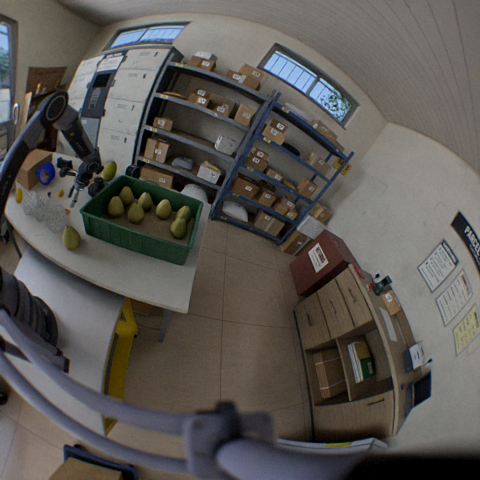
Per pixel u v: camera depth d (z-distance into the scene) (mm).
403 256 1188
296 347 1403
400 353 657
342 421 559
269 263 2169
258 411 70
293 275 2145
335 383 1026
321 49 849
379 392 531
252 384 981
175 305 436
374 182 1730
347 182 2224
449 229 679
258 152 1651
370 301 927
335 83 1299
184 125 1710
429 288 806
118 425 317
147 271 461
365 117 1521
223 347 1122
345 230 2060
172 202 682
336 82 1257
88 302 369
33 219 263
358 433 346
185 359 928
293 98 1499
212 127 1764
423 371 448
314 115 1633
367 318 897
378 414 365
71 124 156
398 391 377
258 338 1314
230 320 1327
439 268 747
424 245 971
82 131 209
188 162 1758
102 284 357
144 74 880
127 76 827
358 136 1749
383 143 1598
